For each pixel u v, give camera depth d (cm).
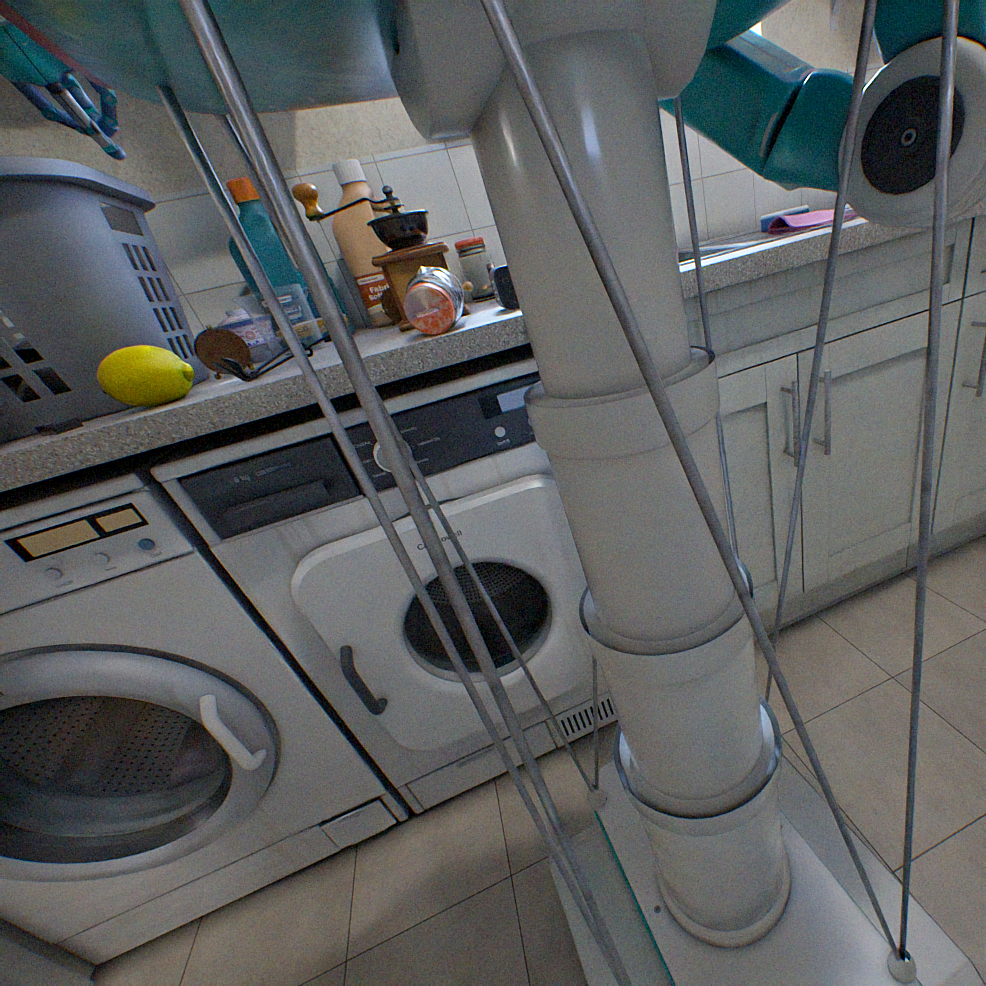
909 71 29.9
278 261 95.4
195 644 76.6
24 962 85.3
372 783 100.2
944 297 99.5
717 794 45.9
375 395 17.5
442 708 93.0
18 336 95.5
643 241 25.2
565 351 27.7
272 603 78.2
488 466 81.3
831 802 36.2
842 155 33.6
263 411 63.3
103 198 67.3
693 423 29.4
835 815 37.3
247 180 90.7
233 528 69.1
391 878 99.5
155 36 18.2
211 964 92.9
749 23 31.4
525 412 79.3
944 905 78.2
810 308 90.6
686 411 28.7
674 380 28.2
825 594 135.9
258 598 77.1
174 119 22.6
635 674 37.7
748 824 48.2
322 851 103.3
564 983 79.7
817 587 133.5
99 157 90.1
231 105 13.4
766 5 28.8
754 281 83.7
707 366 30.4
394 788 106.7
